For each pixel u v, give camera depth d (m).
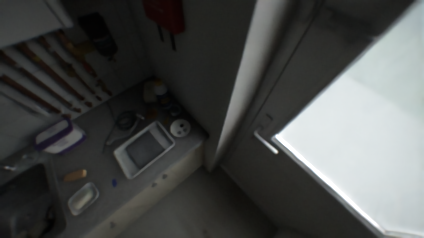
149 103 0.792
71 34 0.485
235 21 0.224
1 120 0.489
